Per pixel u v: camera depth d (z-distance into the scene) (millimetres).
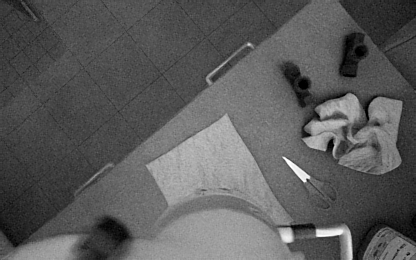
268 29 1486
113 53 1539
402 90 582
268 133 599
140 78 1530
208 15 1506
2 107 1580
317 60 592
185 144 607
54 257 92
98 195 623
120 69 1537
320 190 587
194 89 1512
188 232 119
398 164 549
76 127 1554
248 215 139
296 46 595
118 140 1540
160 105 1524
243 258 99
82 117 1552
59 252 94
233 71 603
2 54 1576
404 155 582
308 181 595
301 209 596
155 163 611
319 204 593
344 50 589
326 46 591
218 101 606
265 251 106
